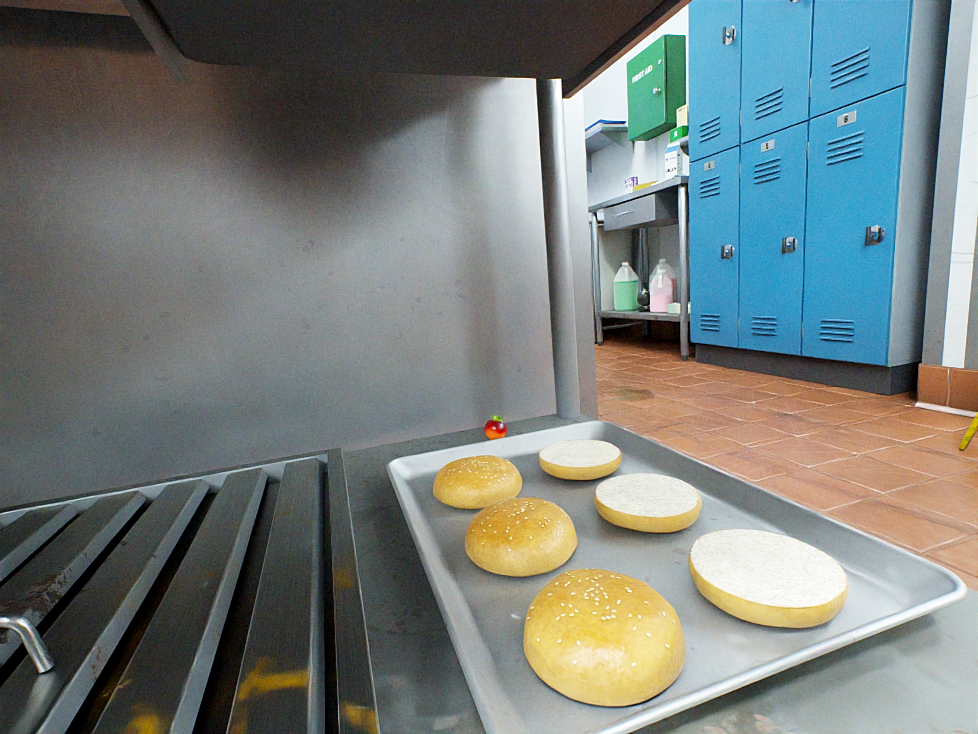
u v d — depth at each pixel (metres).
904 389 1.676
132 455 0.751
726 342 2.247
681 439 1.417
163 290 0.733
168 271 0.731
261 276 0.771
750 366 2.176
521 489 0.578
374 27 0.459
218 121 0.725
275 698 0.257
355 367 0.835
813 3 1.699
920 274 1.614
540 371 0.945
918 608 0.306
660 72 2.856
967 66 1.327
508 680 0.306
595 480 0.585
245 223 0.754
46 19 0.651
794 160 1.825
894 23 1.481
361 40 0.480
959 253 1.393
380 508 0.564
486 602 0.381
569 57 0.558
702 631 0.333
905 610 0.305
